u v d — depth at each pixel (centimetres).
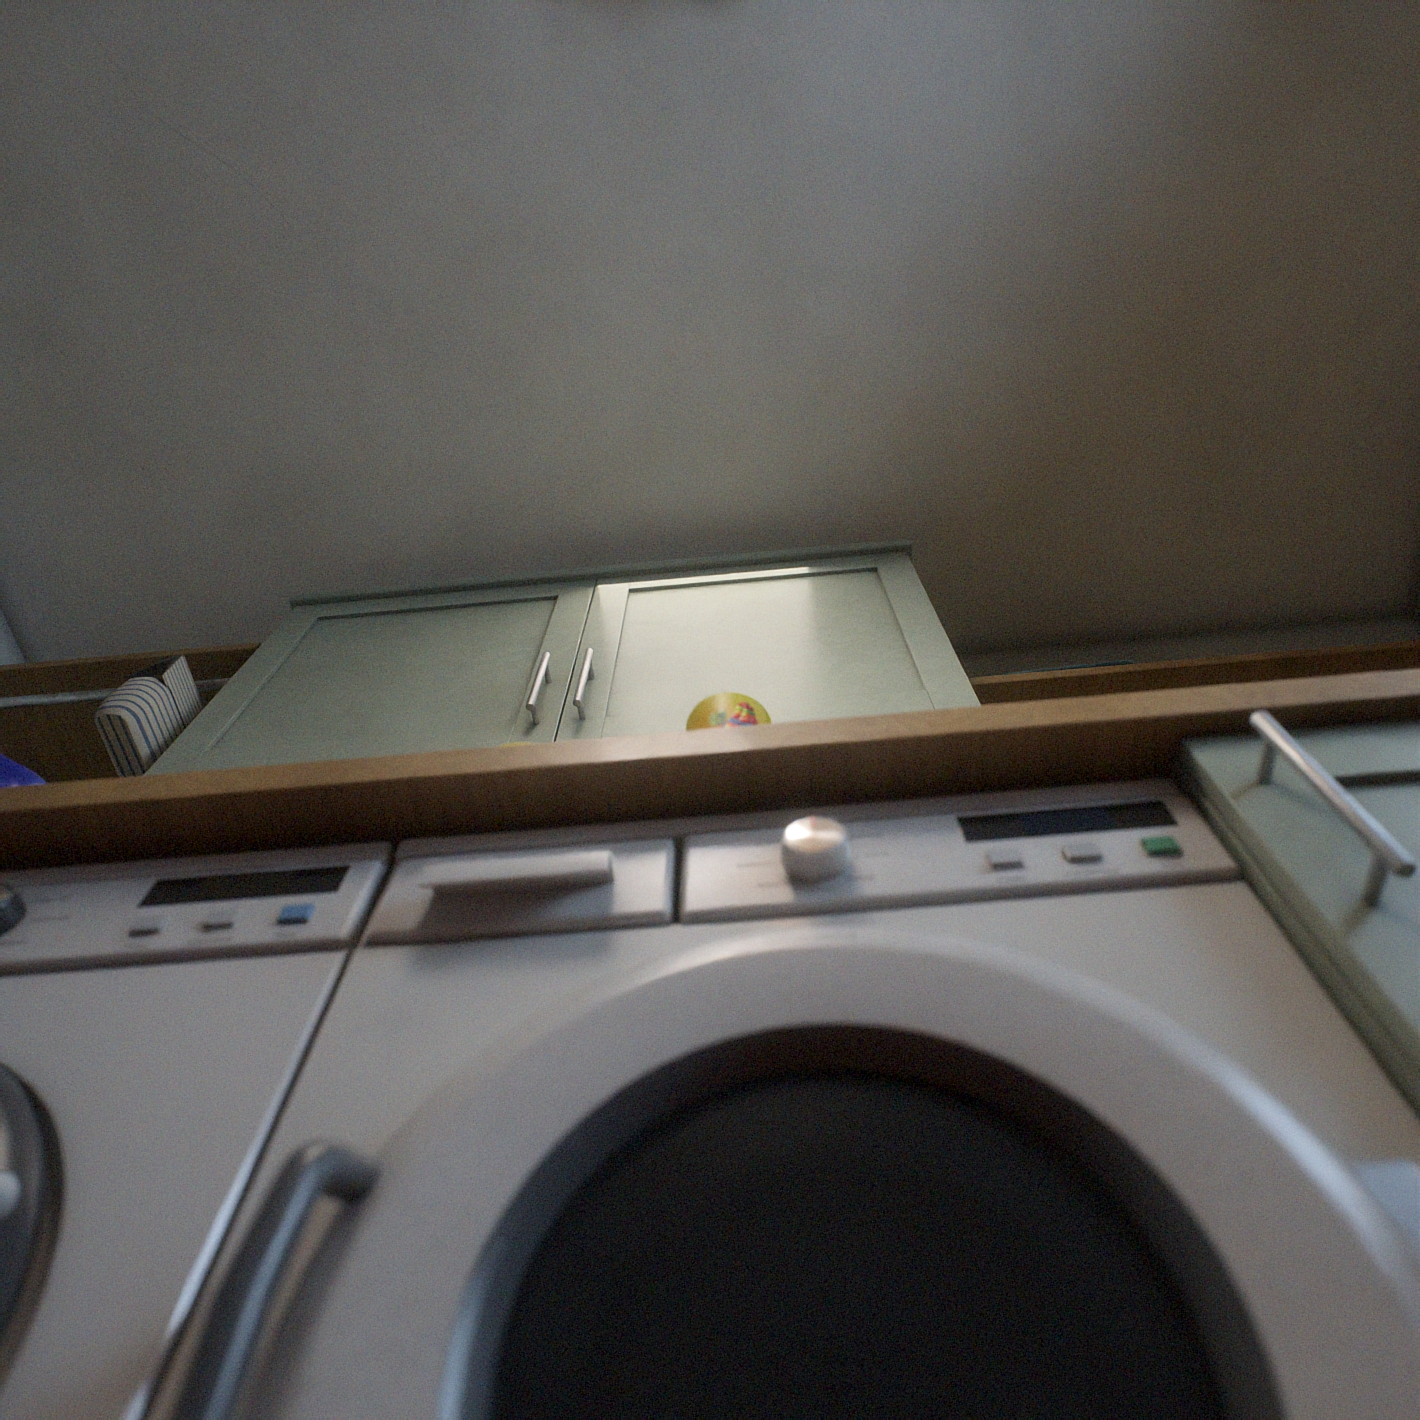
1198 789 72.8
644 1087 51.0
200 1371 35.0
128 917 72.0
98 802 78.0
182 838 79.4
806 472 201.4
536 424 196.4
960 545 208.9
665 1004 54.8
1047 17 165.6
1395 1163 44.4
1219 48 167.9
